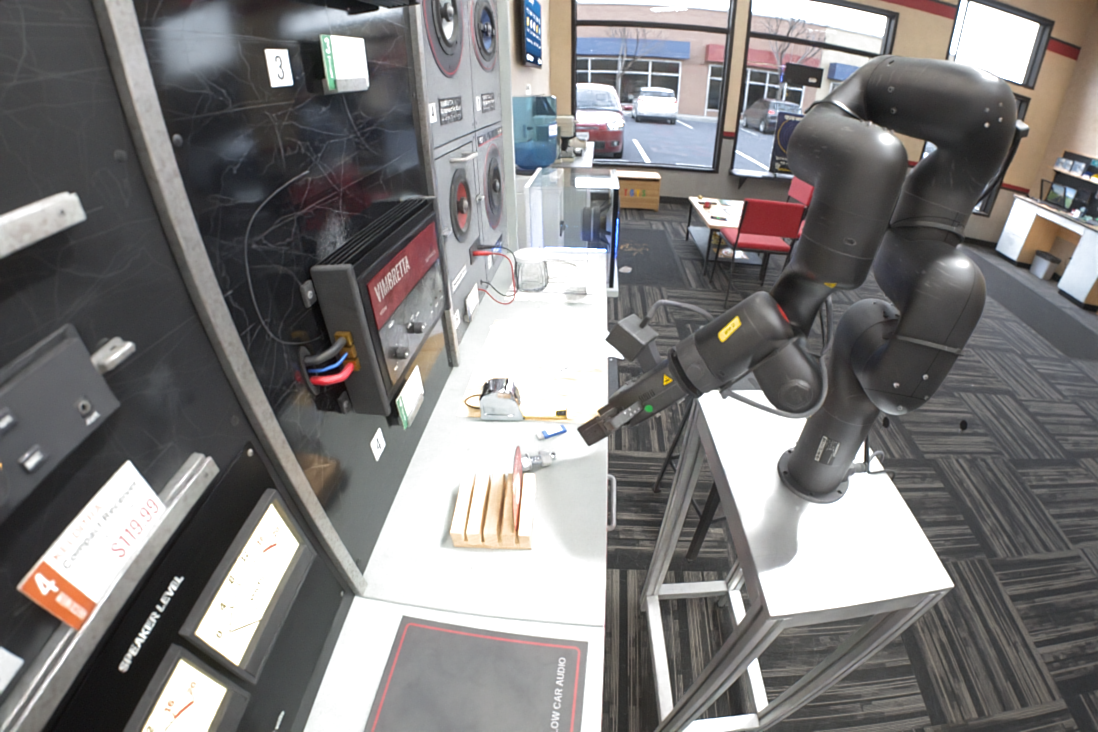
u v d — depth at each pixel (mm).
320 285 430
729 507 675
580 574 581
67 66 154
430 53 664
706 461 1953
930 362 402
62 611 165
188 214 255
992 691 1014
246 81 294
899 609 529
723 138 4952
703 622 1359
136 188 218
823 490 636
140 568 218
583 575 580
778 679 1179
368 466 592
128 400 230
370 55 480
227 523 319
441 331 878
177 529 269
